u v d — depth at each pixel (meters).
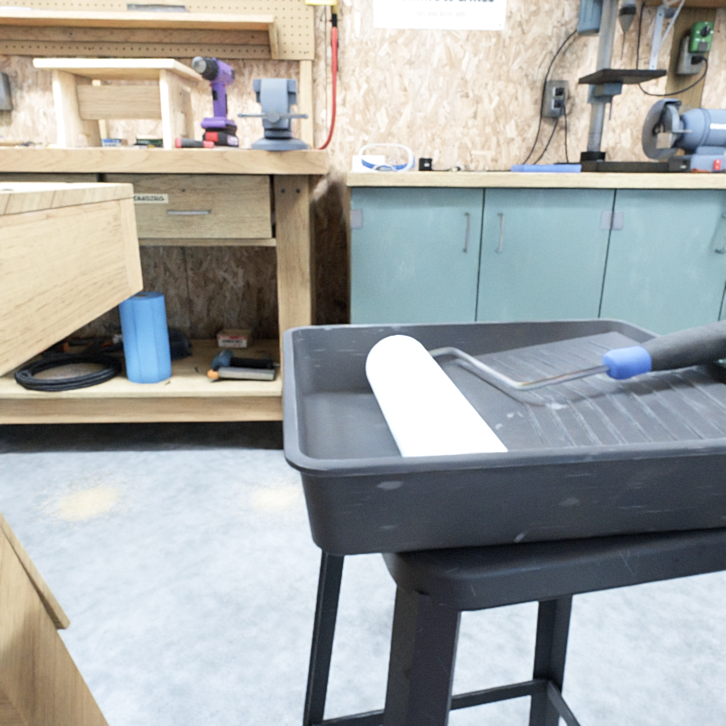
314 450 0.446
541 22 2.037
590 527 0.341
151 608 1.202
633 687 1.027
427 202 1.626
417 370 0.446
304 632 1.143
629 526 0.345
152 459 1.816
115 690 1.013
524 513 0.329
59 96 1.621
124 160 1.439
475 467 0.303
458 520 0.325
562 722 0.961
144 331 1.748
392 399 0.432
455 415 0.363
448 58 2.058
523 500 0.325
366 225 1.637
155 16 1.816
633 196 1.648
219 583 1.276
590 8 1.910
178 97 1.691
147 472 1.738
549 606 0.731
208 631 1.143
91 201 0.464
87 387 1.767
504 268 1.693
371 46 2.035
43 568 1.319
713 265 1.720
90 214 0.462
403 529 0.323
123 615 1.182
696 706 0.992
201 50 1.975
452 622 0.328
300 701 0.995
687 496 0.341
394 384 0.444
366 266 1.672
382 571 1.318
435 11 2.010
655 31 2.060
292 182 1.575
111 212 0.505
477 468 0.312
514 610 1.205
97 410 1.773
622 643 1.123
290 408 0.364
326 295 2.295
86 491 1.633
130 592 1.247
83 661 1.072
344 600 1.229
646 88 2.119
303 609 1.203
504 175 1.590
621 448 0.315
